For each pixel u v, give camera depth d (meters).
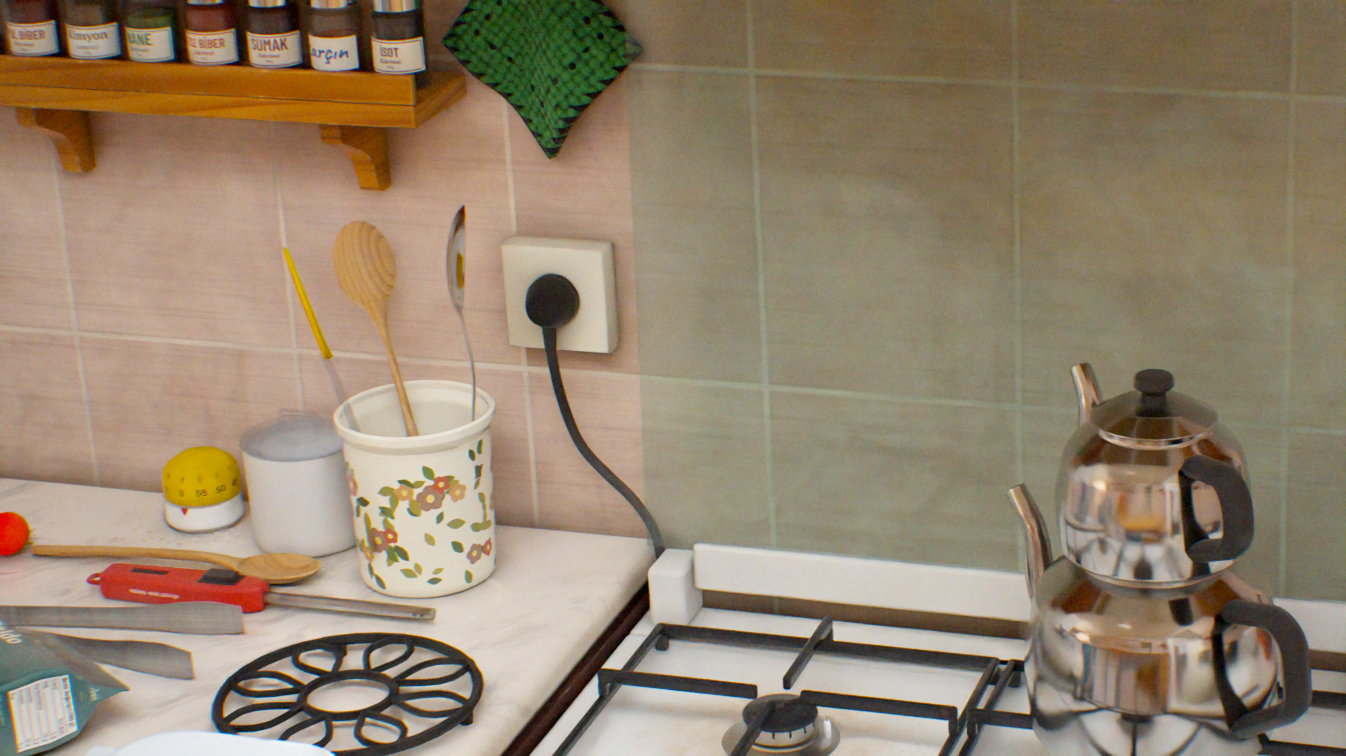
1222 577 1.959
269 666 2.151
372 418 2.284
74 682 2.030
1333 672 2.176
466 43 2.225
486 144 2.270
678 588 2.265
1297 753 2.006
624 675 2.142
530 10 2.198
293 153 2.323
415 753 2.020
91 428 2.475
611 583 2.271
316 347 2.382
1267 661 1.966
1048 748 1.998
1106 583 1.953
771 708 2.087
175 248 2.386
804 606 2.337
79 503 2.445
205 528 2.371
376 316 2.292
